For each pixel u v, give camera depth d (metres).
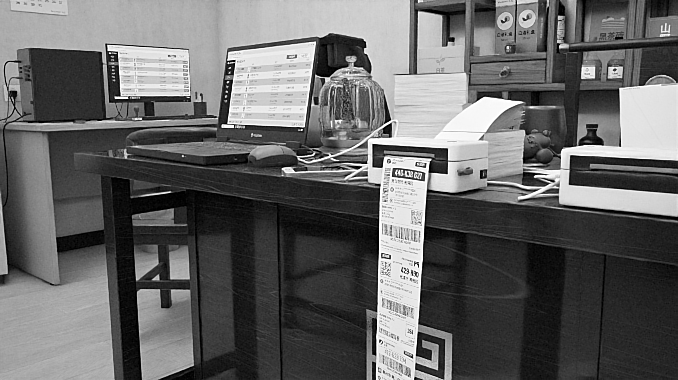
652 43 1.716
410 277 0.811
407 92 1.092
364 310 1.210
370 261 1.184
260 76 1.415
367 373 1.224
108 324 2.328
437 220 0.776
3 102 3.167
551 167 1.081
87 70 3.091
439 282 1.080
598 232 0.641
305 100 1.284
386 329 0.852
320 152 1.331
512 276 0.983
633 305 0.861
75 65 3.043
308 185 0.927
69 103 3.039
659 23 2.070
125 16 3.622
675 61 1.688
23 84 2.984
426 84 1.080
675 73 1.691
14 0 3.155
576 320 0.920
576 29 2.497
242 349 1.501
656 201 0.607
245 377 1.507
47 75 2.947
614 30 2.371
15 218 3.026
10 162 2.982
